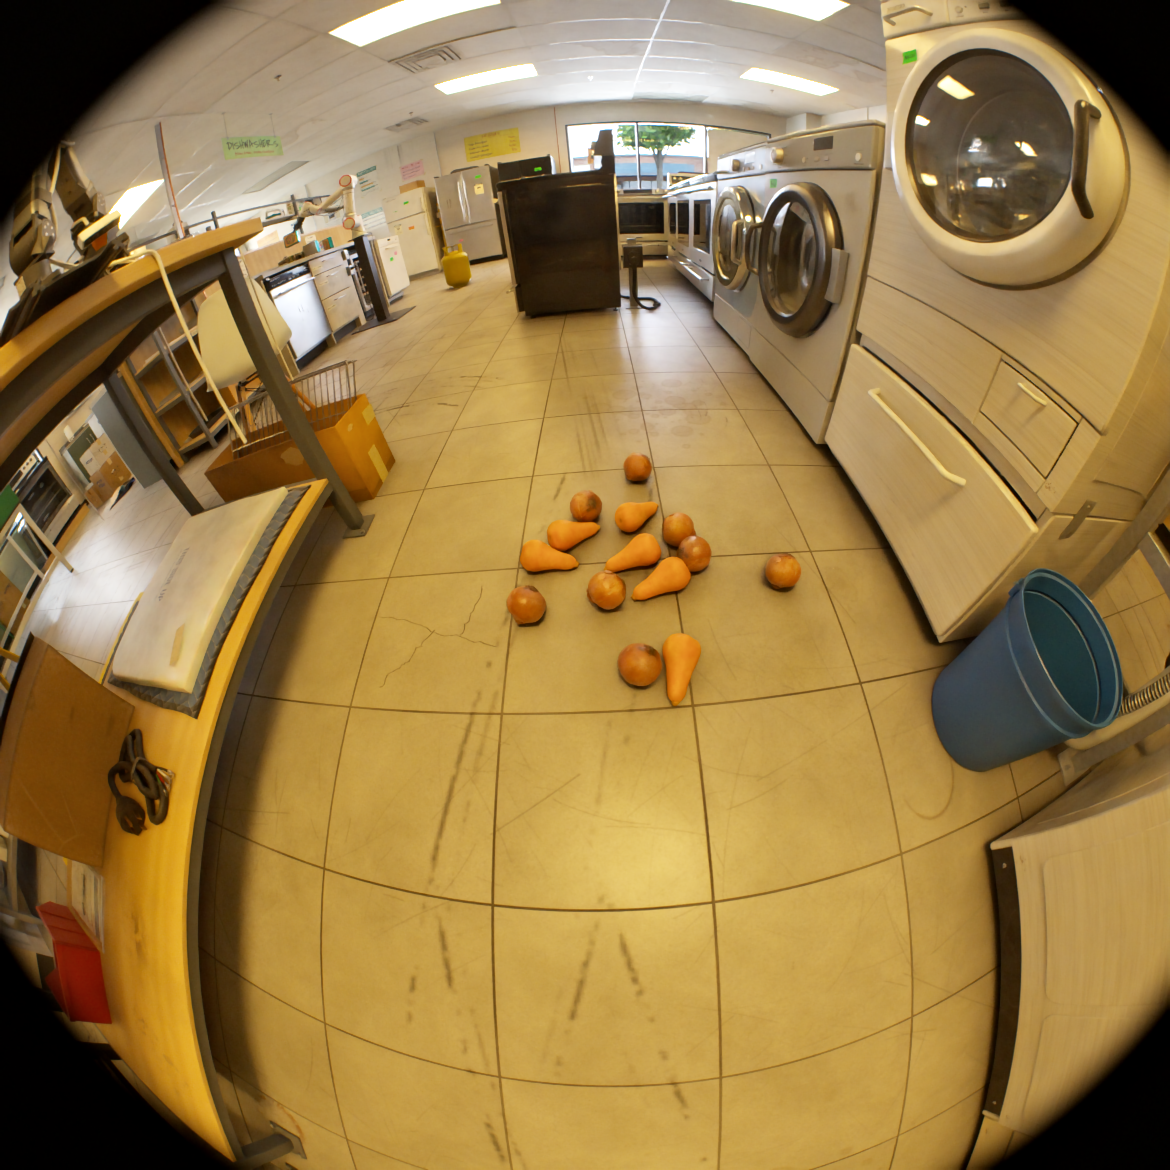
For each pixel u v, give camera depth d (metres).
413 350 2.000
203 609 0.545
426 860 0.495
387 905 0.439
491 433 1.224
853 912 0.397
